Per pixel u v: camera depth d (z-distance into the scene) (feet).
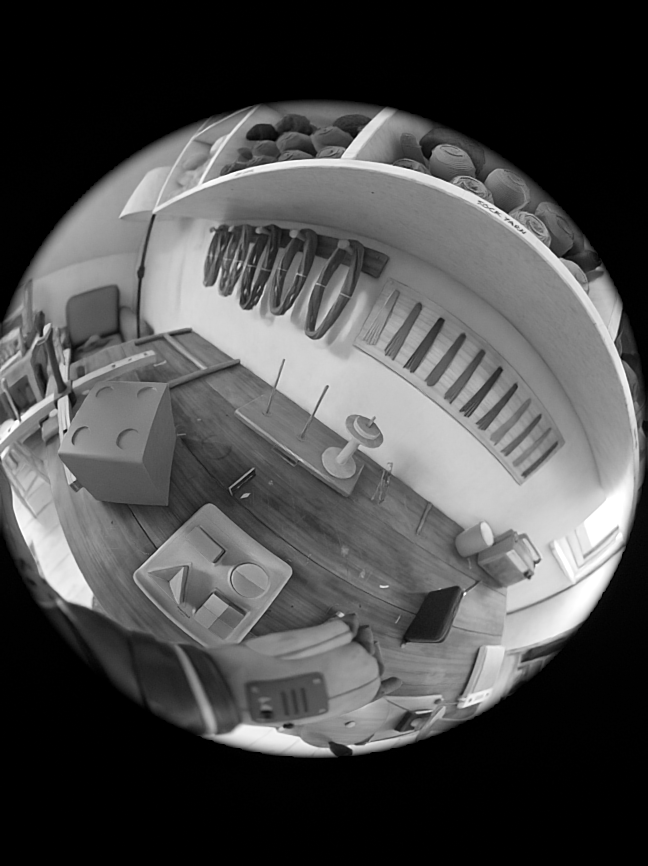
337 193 0.429
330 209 0.634
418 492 1.700
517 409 0.908
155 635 0.304
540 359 0.684
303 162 0.235
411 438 1.514
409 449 1.566
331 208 0.617
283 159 0.263
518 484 1.090
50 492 1.102
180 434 1.134
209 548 0.668
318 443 1.487
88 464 0.406
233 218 1.114
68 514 0.388
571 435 0.641
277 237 1.062
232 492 1.007
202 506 0.900
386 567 1.014
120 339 2.928
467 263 0.517
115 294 2.285
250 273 1.325
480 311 0.827
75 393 0.691
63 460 0.321
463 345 0.976
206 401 1.435
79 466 0.385
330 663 0.164
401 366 1.271
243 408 1.437
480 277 0.549
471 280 0.656
